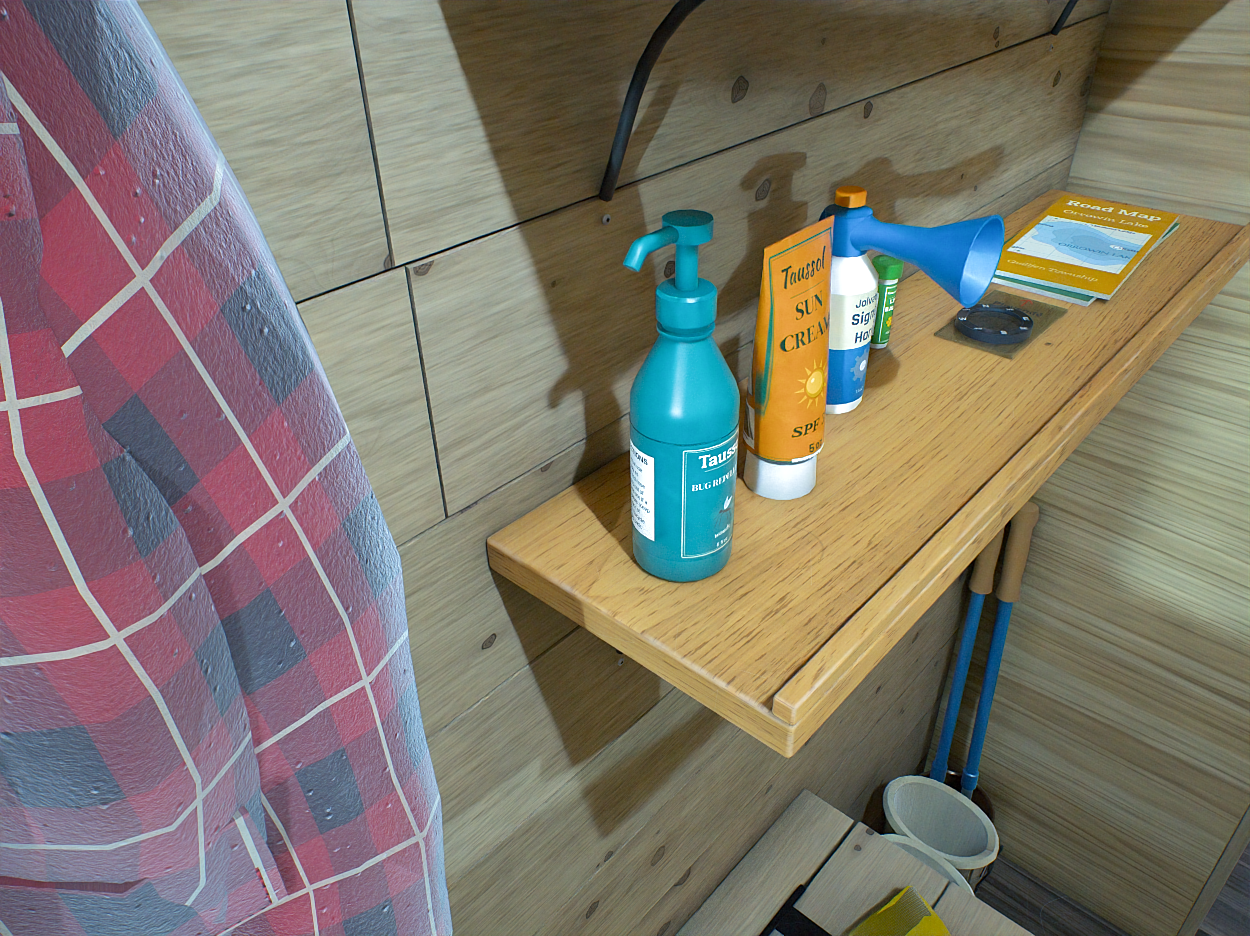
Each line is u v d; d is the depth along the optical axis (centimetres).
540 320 48.0
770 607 45.8
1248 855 152.3
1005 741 142.0
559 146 44.6
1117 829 134.8
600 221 48.6
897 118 68.2
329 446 25.9
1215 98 89.5
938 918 94.6
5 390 18.2
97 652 21.0
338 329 39.2
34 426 18.9
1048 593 125.7
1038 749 138.4
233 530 23.9
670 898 91.4
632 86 43.0
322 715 28.6
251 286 22.6
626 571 48.3
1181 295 72.3
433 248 41.3
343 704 29.0
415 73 37.4
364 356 40.7
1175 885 132.2
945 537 48.2
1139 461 109.6
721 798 91.7
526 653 58.0
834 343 57.9
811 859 102.6
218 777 25.5
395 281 40.5
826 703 41.6
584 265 49.0
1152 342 66.6
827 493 53.6
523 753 61.9
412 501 46.0
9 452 18.7
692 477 43.6
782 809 107.4
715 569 47.4
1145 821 130.9
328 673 28.0
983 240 52.8
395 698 30.9
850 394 60.2
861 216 54.5
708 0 48.6
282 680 26.7
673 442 42.6
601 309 51.3
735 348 63.1
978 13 71.7
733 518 47.3
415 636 49.8
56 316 18.7
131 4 19.7
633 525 47.6
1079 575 121.4
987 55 75.8
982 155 82.0
